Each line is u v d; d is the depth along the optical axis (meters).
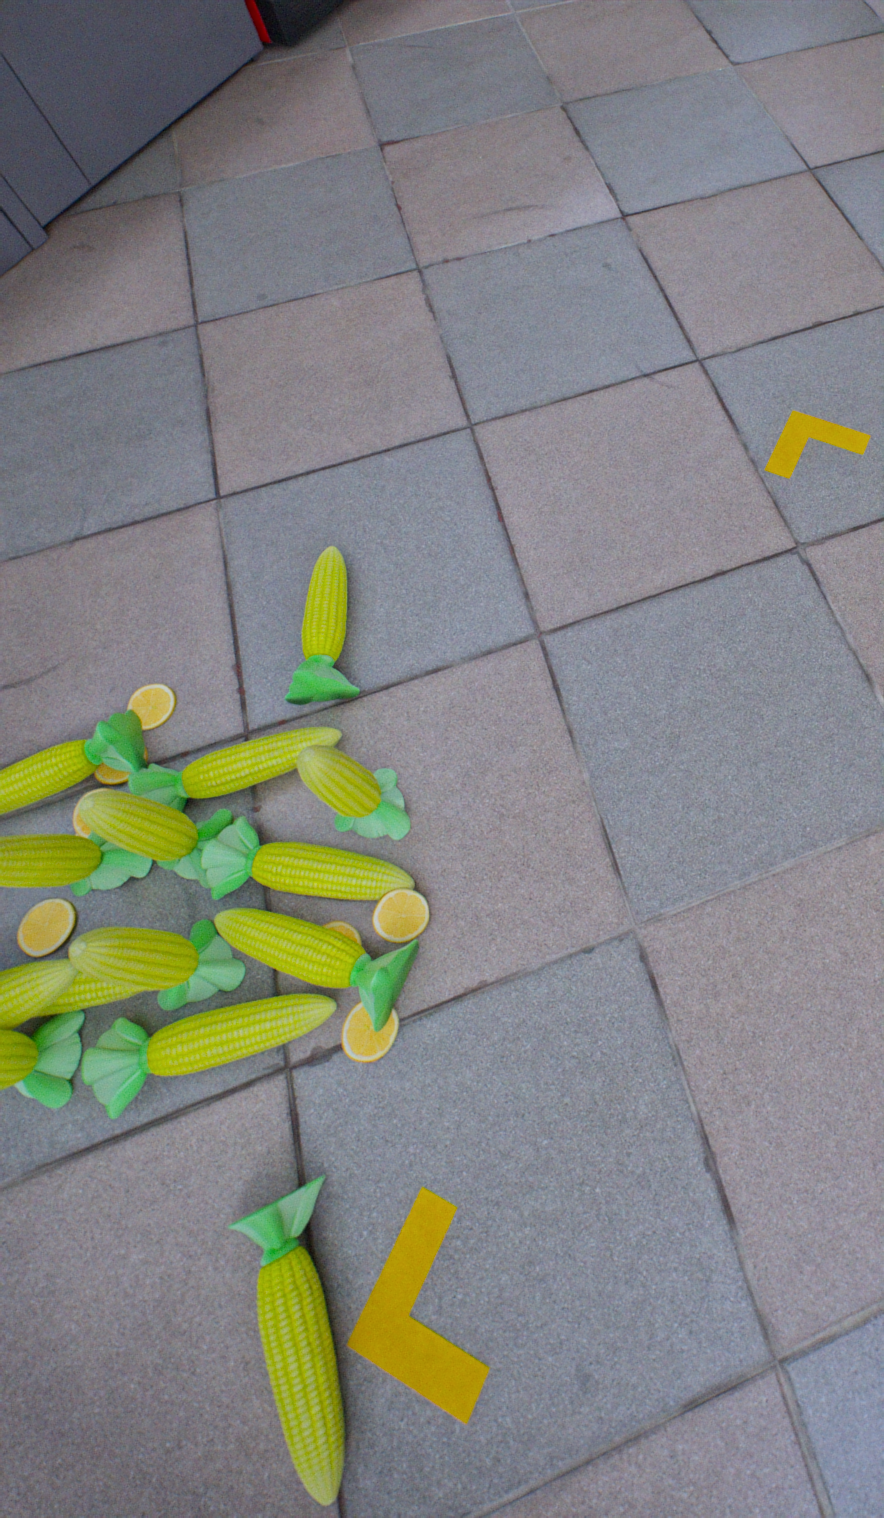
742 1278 0.668
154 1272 0.673
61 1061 0.737
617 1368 0.642
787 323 1.205
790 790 0.865
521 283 1.252
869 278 1.251
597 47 1.576
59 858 0.732
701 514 1.039
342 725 0.905
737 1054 0.746
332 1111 0.727
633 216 1.328
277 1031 0.727
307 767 0.695
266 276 1.265
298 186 1.374
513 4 1.658
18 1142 0.718
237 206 1.350
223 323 1.216
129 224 1.330
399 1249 0.679
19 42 1.178
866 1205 0.691
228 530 1.034
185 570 1.005
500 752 0.888
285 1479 0.613
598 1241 0.681
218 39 1.455
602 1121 0.722
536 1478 0.612
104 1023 0.763
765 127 1.444
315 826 0.851
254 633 0.962
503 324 1.209
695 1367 0.642
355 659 0.944
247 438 1.107
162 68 1.382
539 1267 0.673
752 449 1.090
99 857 0.792
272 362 1.176
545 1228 0.685
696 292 1.239
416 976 0.780
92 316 1.226
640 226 1.316
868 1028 0.755
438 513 1.044
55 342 1.200
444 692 0.923
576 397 1.139
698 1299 0.662
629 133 1.439
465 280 1.257
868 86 1.503
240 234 1.315
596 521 1.035
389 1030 0.756
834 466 1.075
